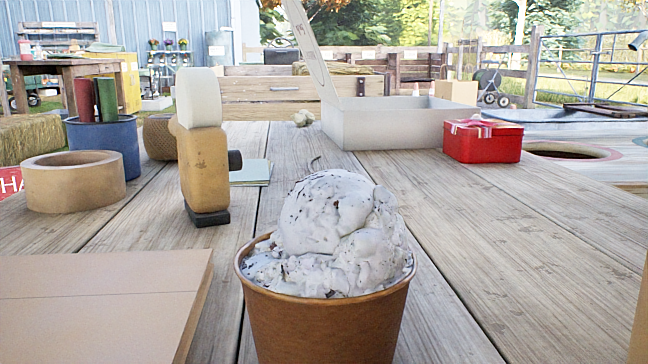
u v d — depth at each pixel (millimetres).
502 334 286
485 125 718
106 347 242
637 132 1253
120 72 6235
